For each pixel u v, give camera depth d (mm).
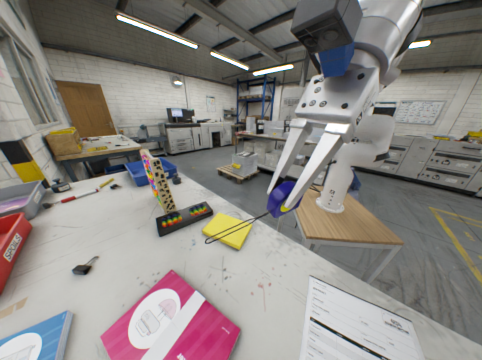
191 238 432
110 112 3551
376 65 131
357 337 231
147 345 204
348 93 136
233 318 257
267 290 304
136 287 297
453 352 200
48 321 215
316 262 368
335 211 584
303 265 360
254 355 212
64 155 1139
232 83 6237
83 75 2982
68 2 2458
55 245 376
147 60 3792
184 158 4035
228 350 206
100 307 257
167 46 4037
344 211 600
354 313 264
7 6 1034
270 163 2975
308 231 488
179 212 513
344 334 235
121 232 439
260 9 3105
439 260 1191
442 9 2471
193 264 354
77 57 2823
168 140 4036
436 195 2356
